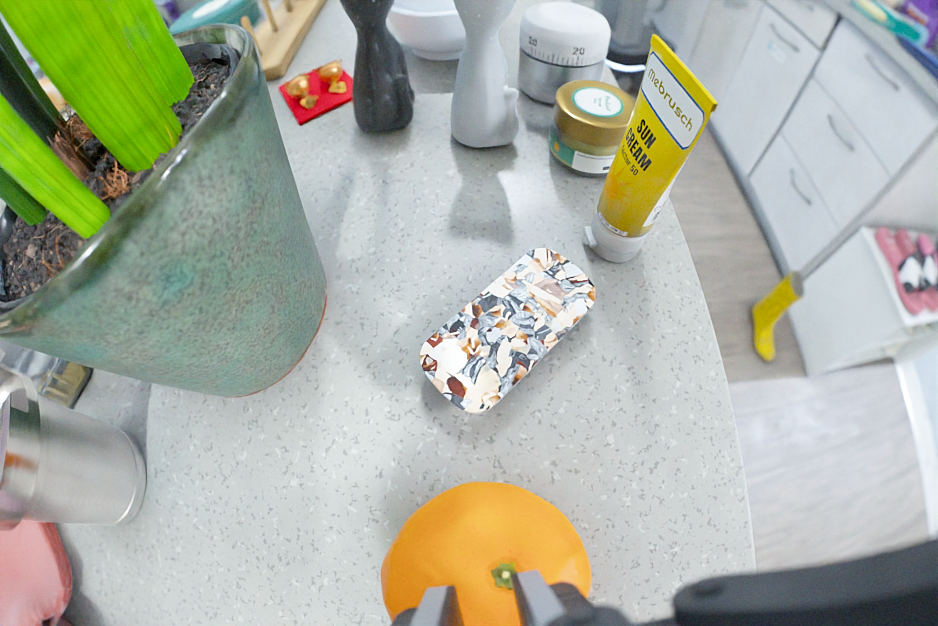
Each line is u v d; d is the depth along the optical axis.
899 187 0.653
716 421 0.157
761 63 1.089
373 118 0.234
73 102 0.053
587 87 0.209
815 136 0.915
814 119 0.902
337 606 0.123
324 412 0.163
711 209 1.389
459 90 0.210
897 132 0.599
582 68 0.230
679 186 1.444
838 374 1.050
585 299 0.171
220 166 0.081
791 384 1.049
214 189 0.081
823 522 0.824
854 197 0.798
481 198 0.219
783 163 1.097
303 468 0.151
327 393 0.167
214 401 0.164
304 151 0.245
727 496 0.141
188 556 0.127
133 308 0.074
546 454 0.155
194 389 0.133
